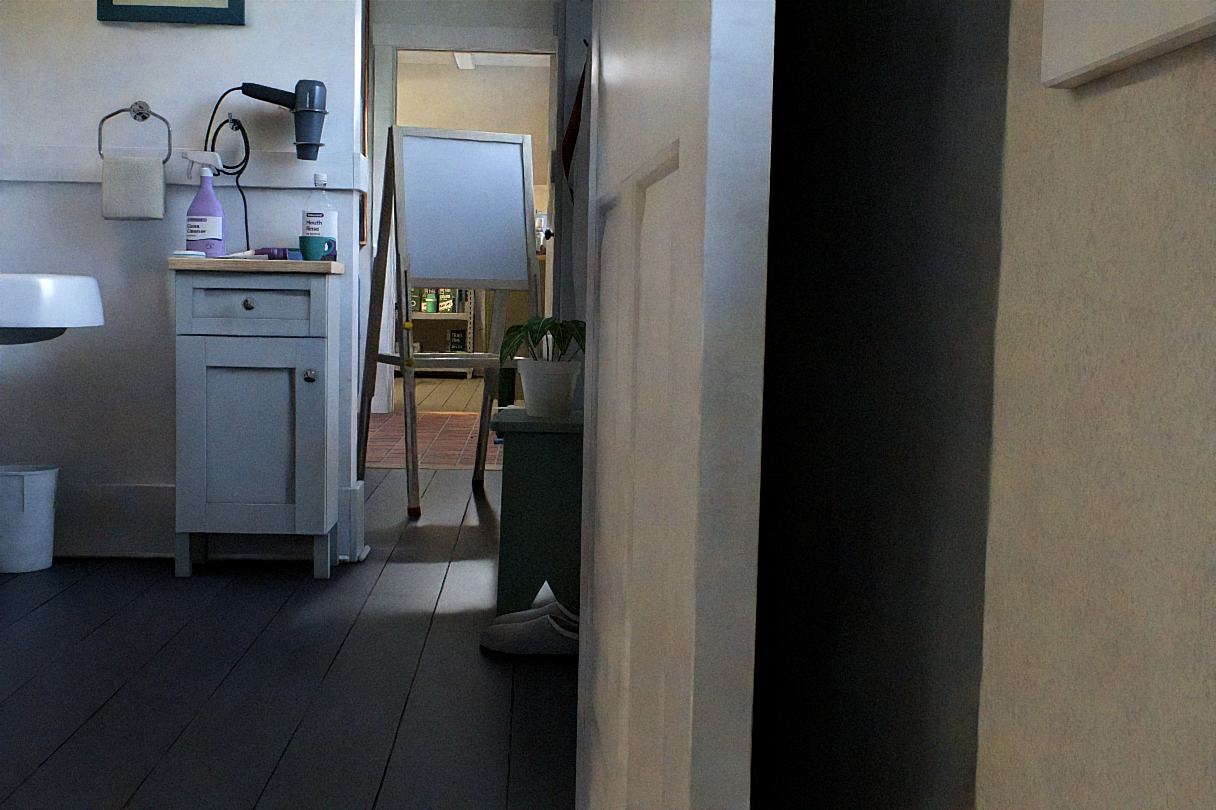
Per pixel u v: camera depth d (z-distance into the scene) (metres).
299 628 3.041
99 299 3.331
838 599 1.195
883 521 1.048
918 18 0.976
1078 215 0.681
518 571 3.144
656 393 1.006
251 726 2.362
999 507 0.789
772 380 1.546
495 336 5.069
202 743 2.268
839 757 1.179
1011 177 0.779
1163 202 0.589
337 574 3.615
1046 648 0.713
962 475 0.858
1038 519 0.727
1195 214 0.560
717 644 0.801
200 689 2.569
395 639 2.966
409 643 2.936
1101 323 0.651
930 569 0.922
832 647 1.215
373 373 4.919
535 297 4.810
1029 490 0.742
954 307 0.881
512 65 10.756
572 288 5.692
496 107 11.072
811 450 1.323
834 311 1.233
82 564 3.663
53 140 3.674
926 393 0.940
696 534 0.796
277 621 3.098
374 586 3.484
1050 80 0.676
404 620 3.136
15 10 3.644
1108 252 0.645
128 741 2.269
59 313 3.127
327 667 2.737
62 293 3.140
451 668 2.753
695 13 0.826
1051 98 0.720
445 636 3.003
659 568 0.974
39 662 2.721
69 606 3.192
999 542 0.787
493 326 5.080
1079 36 0.640
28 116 3.666
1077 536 0.675
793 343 1.425
